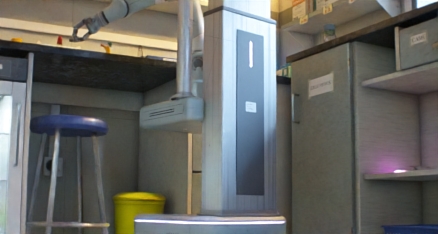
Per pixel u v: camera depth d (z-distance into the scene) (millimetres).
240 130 1959
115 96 2868
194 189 2439
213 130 1941
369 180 2270
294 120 2613
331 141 2377
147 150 2841
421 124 2431
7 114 2252
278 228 2000
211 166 1932
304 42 3107
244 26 2021
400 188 2345
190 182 2432
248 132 1981
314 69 2510
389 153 2337
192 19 2050
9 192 2066
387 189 2310
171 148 2593
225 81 1940
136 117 2965
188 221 1858
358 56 2317
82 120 2228
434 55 1961
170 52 3097
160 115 2057
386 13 2674
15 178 2082
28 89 2160
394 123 2369
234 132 1944
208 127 1962
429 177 2138
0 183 2298
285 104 2704
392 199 2318
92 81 2682
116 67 2411
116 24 2970
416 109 2440
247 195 1953
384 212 2290
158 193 2494
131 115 2953
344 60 2340
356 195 2254
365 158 2273
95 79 2639
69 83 2726
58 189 2736
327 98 2419
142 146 2903
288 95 2718
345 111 2314
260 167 2001
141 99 2932
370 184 2270
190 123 2025
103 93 2841
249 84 2006
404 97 2414
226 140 1918
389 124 2355
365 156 2274
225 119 1924
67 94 2755
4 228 2068
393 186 2328
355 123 2290
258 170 1994
